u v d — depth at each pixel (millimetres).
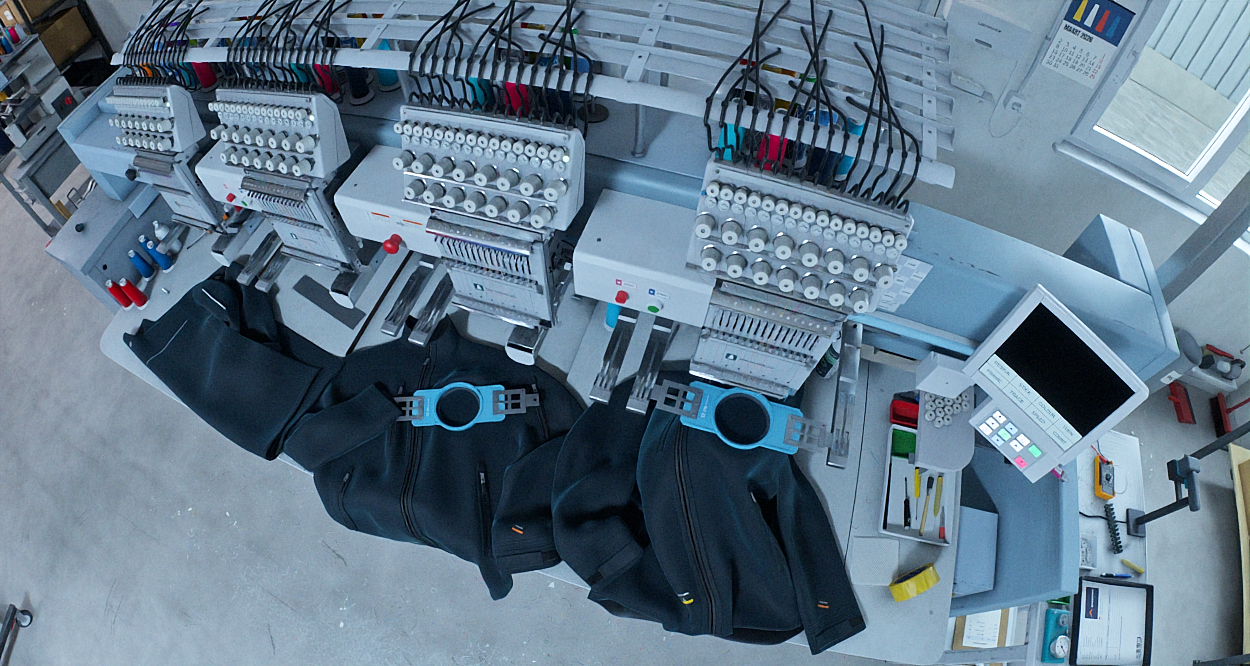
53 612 1474
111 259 1342
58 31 2256
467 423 1211
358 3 819
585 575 1001
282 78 1083
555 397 1246
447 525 1063
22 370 2142
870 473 1148
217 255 1214
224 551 1750
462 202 793
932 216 840
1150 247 1668
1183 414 1999
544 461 1154
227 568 1715
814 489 1133
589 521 1045
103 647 1446
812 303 710
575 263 849
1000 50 1356
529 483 1135
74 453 1908
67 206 2587
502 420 1219
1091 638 841
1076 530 857
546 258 839
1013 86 1490
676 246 841
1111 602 879
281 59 787
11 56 1592
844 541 1066
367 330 1376
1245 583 1231
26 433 1934
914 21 706
